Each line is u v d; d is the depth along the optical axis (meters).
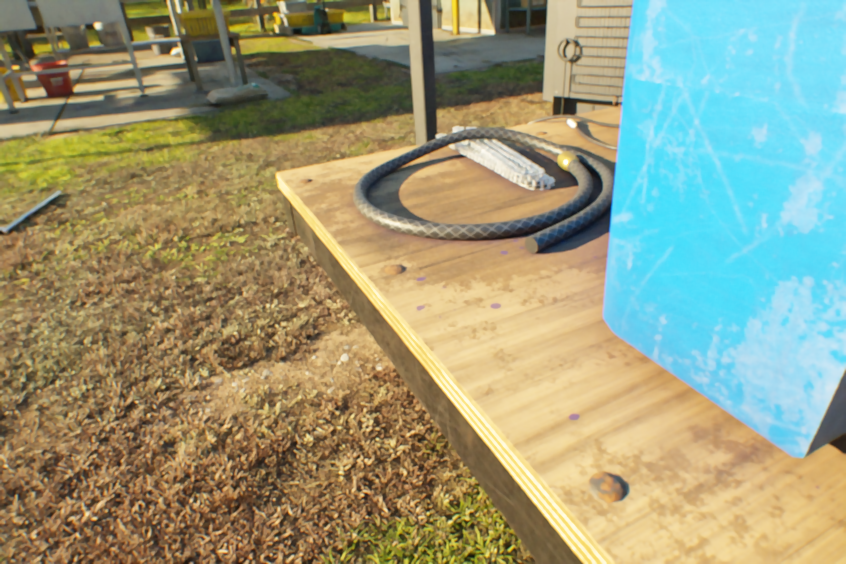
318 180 0.607
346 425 1.074
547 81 3.428
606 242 0.430
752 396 0.225
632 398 0.275
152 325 1.438
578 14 2.507
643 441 0.250
